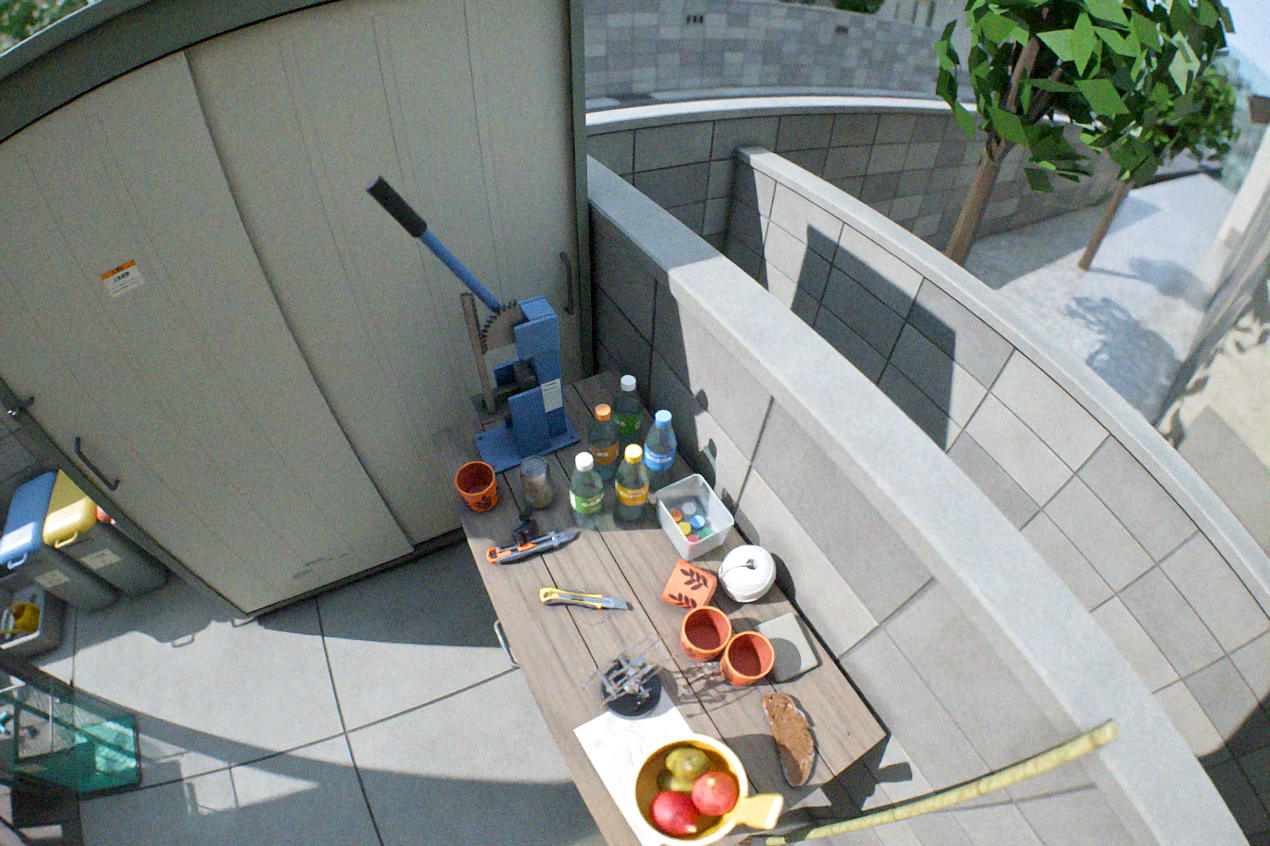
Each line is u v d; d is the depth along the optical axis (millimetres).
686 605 919
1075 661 451
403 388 1352
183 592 1669
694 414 1135
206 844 1018
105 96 529
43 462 1375
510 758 1397
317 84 765
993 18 1002
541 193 1170
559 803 1304
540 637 921
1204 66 922
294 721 1397
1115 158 1009
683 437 1229
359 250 1039
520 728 1468
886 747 809
